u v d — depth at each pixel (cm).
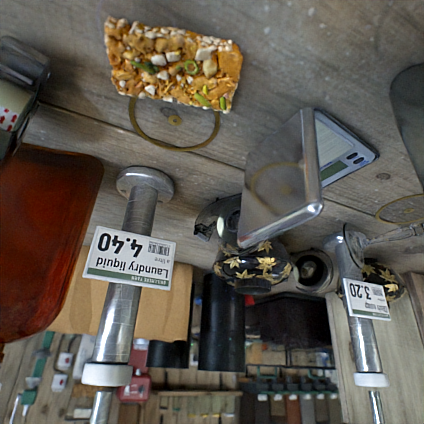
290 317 73.6
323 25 16.6
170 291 53.4
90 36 17.8
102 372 21.0
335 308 71.4
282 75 19.7
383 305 38.2
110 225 43.2
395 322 56.7
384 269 46.9
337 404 251.1
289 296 76.1
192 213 38.6
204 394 212.5
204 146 26.6
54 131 25.6
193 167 29.5
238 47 17.7
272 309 79.6
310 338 73.4
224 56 17.3
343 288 39.9
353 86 20.2
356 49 17.8
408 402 50.5
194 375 233.4
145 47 17.1
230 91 19.6
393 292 45.3
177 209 37.7
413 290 55.1
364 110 22.0
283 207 17.3
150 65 18.0
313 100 21.4
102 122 24.7
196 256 54.0
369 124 23.3
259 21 16.6
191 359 236.9
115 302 24.0
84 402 193.2
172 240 47.4
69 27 17.3
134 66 18.3
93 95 21.9
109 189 34.0
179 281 55.2
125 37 16.6
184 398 222.2
